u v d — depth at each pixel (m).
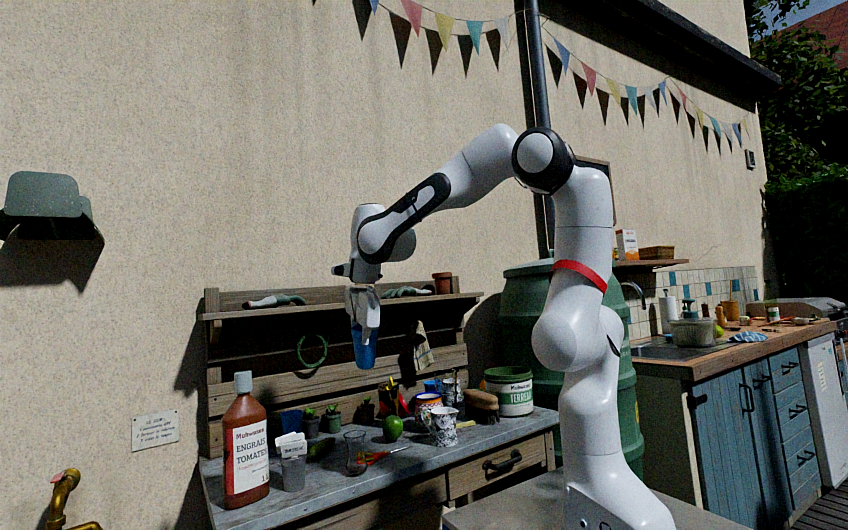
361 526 1.014
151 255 1.275
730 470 1.886
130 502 1.183
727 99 4.044
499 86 2.241
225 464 0.907
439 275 1.689
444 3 2.085
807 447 2.416
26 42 1.174
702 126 3.507
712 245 3.497
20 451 1.076
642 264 2.395
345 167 1.676
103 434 1.166
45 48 1.194
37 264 1.131
